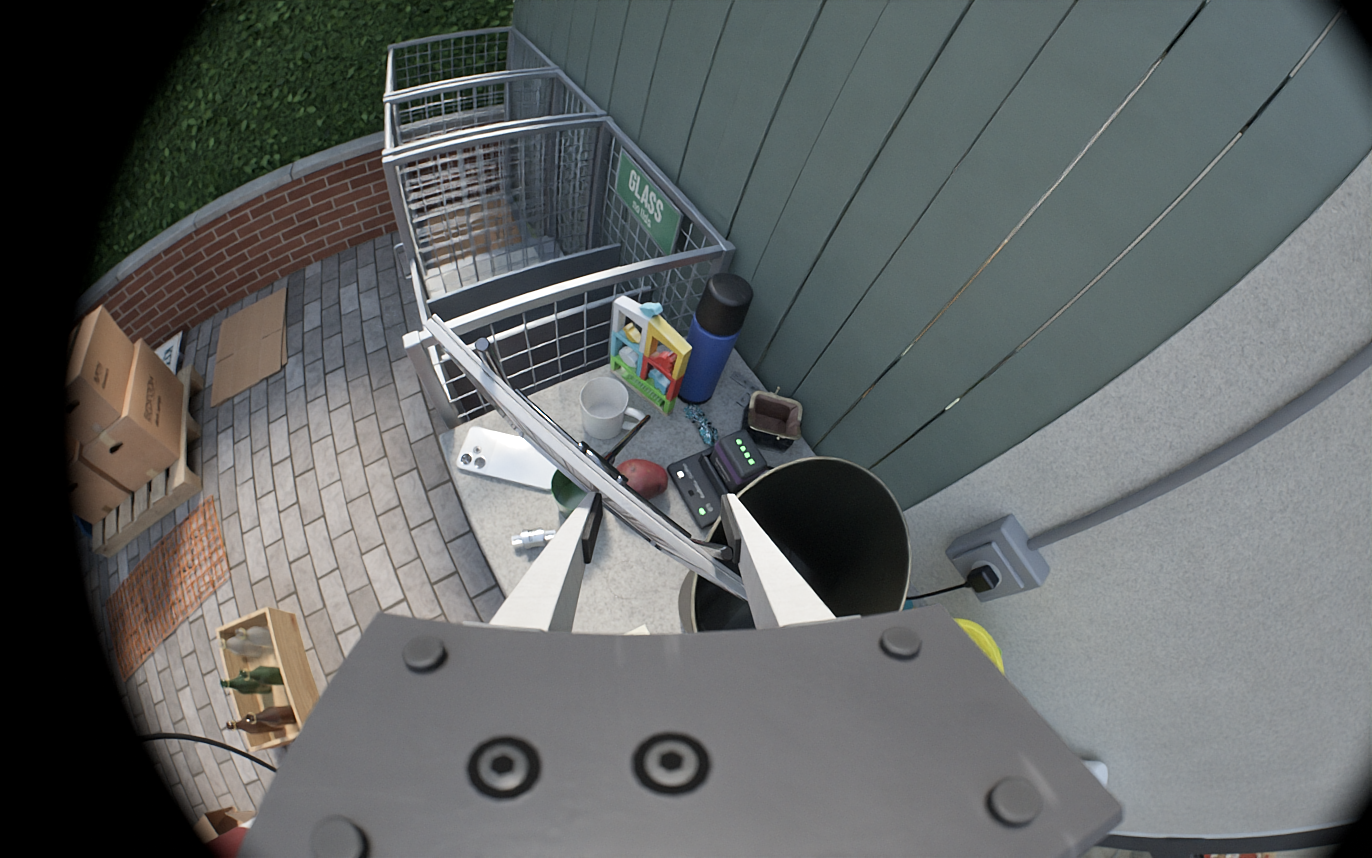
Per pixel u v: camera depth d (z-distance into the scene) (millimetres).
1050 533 481
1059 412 439
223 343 907
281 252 1096
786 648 54
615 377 745
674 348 596
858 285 597
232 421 857
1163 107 219
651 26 638
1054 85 284
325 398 1112
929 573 708
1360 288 125
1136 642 422
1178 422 323
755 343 833
